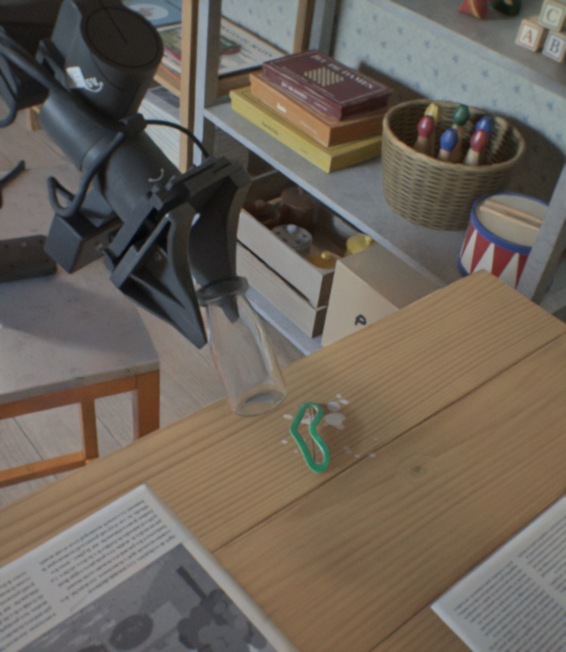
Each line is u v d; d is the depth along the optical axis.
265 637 0.638
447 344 0.940
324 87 1.735
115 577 0.662
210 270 0.620
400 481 0.775
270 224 2.057
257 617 0.650
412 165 1.504
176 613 0.644
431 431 0.831
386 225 1.587
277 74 1.781
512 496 0.777
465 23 1.283
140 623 0.634
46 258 0.922
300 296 1.922
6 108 2.897
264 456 0.779
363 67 2.000
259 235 1.957
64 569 0.662
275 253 1.930
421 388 0.878
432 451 0.810
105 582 0.658
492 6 1.354
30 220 0.992
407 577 0.695
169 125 0.584
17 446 1.744
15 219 0.990
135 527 0.701
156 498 0.727
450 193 1.511
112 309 0.883
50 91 0.559
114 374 0.818
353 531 0.725
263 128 1.832
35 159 2.654
